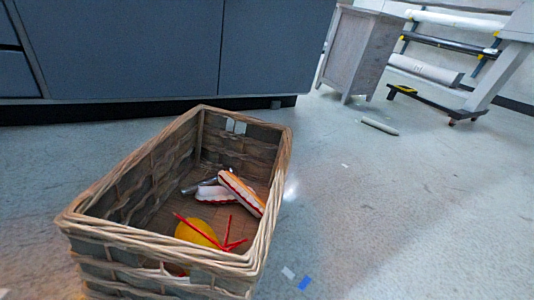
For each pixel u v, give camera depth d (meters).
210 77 1.046
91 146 0.832
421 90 2.795
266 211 0.427
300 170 0.965
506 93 2.811
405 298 0.600
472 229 0.877
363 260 0.667
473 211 0.973
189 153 0.754
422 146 1.423
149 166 0.556
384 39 1.611
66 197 0.645
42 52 0.727
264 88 1.238
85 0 0.713
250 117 0.728
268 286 0.555
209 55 0.990
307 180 0.920
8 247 0.521
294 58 1.234
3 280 0.473
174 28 0.868
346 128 1.415
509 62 1.632
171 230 0.606
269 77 1.216
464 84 3.094
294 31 1.145
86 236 0.373
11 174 0.675
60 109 0.879
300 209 0.783
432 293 0.628
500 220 0.959
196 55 0.962
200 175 0.802
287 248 0.650
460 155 1.423
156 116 1.081
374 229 0.775
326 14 1.190
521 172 1.387
